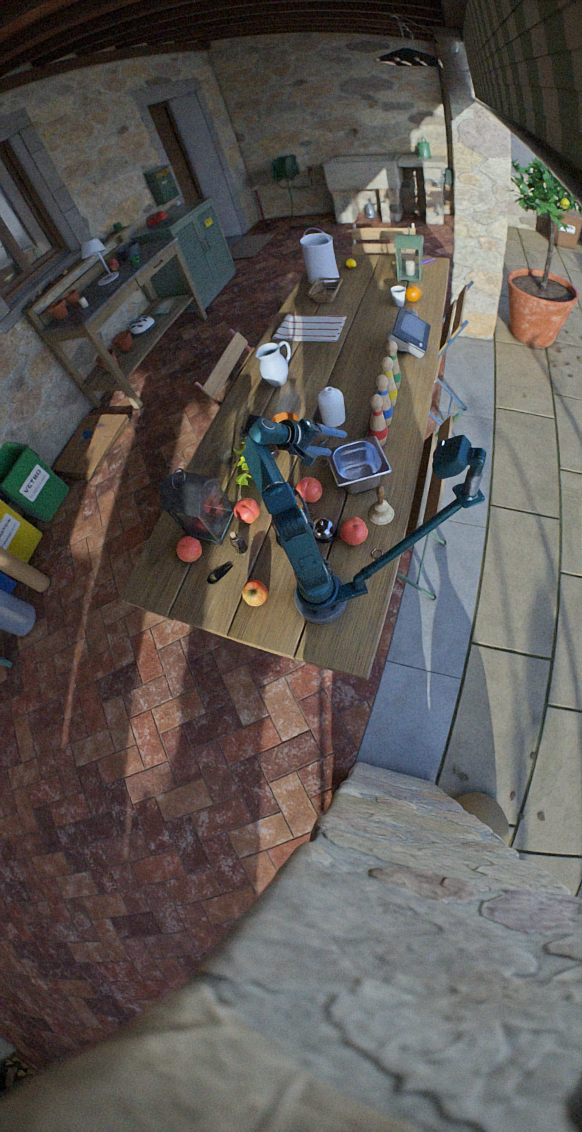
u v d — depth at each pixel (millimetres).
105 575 2302
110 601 2206
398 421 1391
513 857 427
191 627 2014
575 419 2082
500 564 1798
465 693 1564
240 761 1639
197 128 3230
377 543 1182
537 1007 69
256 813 1507
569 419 2092
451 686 1594
